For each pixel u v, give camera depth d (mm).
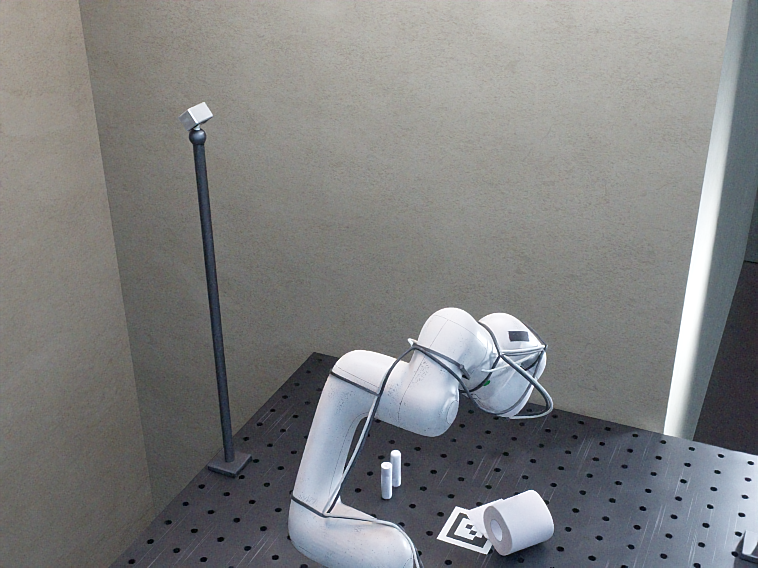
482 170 1814
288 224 2063
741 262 3909
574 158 1727
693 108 1602
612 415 1924
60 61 2030
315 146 1949
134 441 2538
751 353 3454
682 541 1597
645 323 1807
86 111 2132
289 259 2102
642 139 1660
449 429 1877
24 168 1994
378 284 2030
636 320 1812
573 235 1792
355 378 1216
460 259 1918
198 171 1511
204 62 1976
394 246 1972
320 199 1999
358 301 2071
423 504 1685
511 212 1826
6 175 1952
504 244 1862
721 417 3115
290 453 1816
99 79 2112
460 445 1832
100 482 2437
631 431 1864
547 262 1839
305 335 2177
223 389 1701
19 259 2030
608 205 1738
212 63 1968
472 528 1630
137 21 2003
